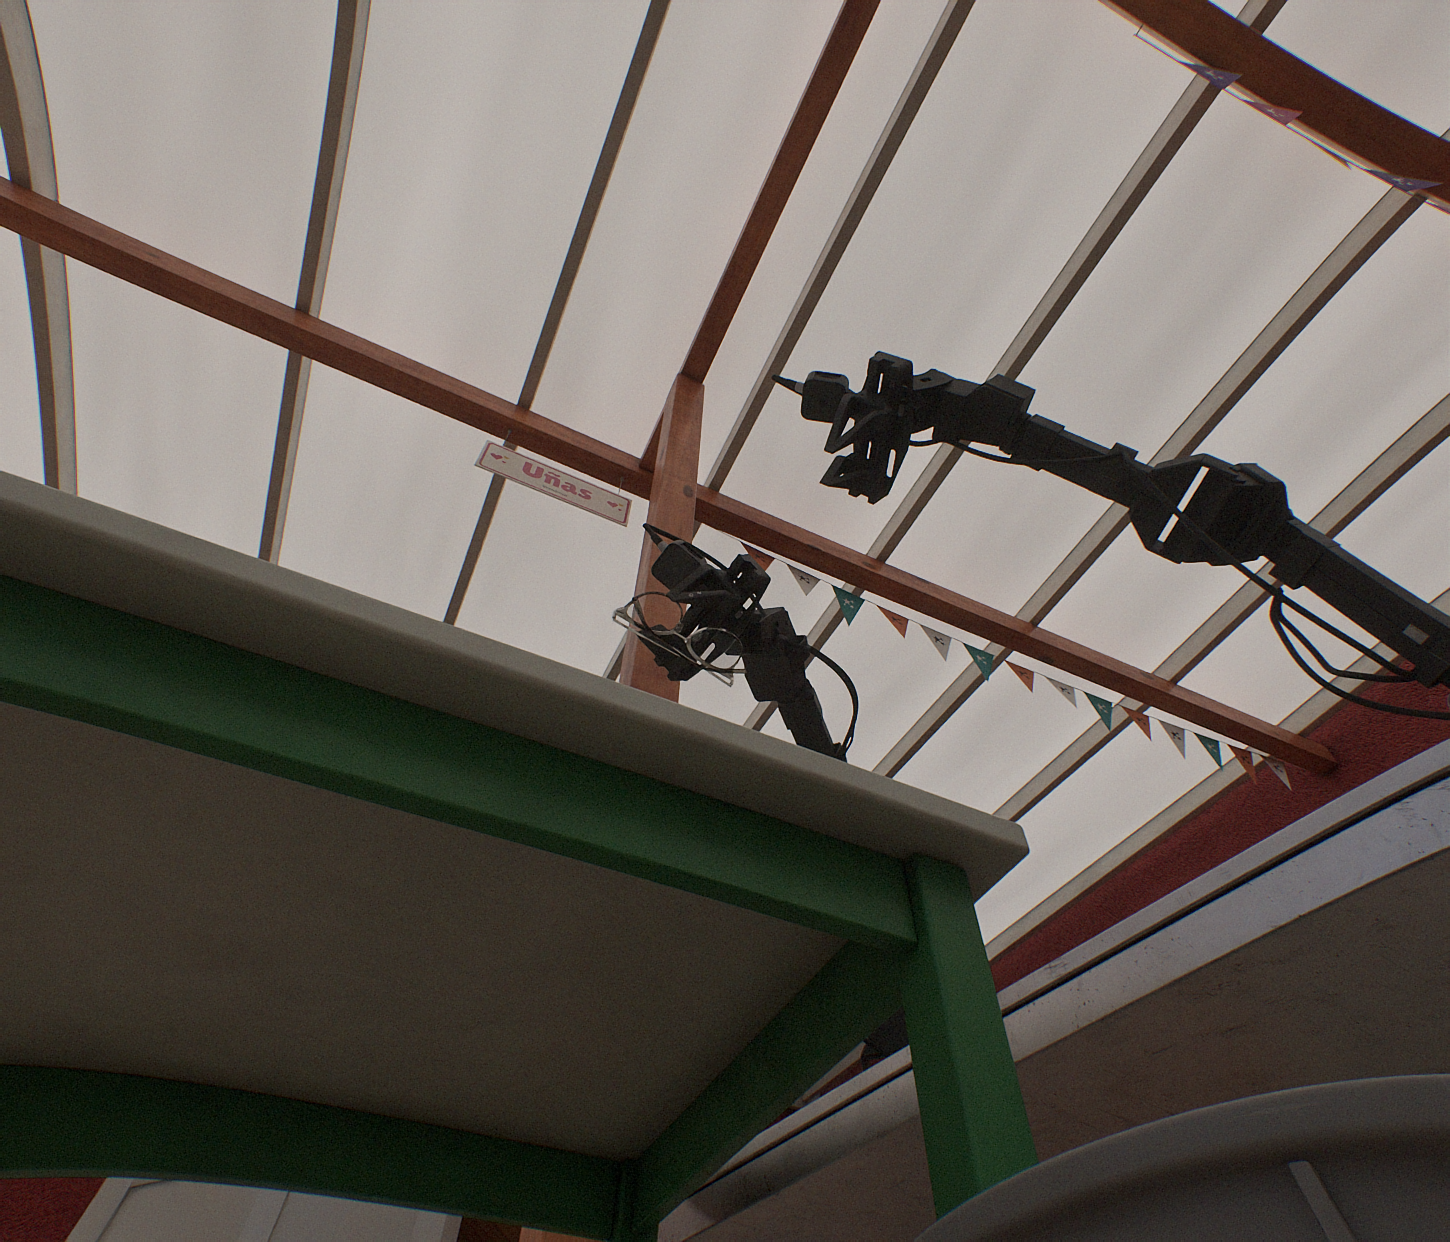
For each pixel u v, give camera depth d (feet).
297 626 1.474
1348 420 10.369
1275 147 8.674
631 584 11.975
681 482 7.624
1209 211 9.000
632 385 10.129
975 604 11.427
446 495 11.140
